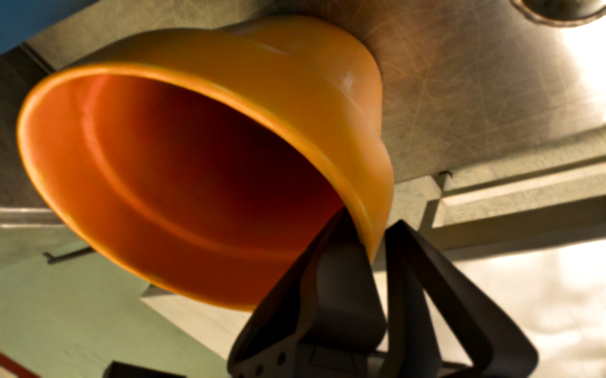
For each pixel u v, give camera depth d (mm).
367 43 239
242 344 143
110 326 1088
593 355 358
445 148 270
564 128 235
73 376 979
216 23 258
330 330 110
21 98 444
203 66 132
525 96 230
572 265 293
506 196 1268
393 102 260
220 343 578
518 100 233
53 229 487
